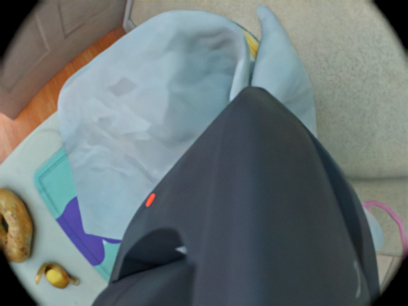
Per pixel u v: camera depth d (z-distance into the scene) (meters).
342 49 0.341
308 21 0.364
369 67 0.307
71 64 0.948
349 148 0.479
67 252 0.166
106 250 0.184
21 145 0.156
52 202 0.165
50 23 0.530
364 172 0.466
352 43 0.309
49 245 0.158
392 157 0.357
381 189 0.385
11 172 0.146
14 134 0.769
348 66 0.355
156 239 0.051
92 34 0.907
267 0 0.403
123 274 0.057
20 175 0.152
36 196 0.159
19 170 0.152
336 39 0.337
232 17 0.528
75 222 0.174
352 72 0.355
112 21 0.956
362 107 0.381
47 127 0.172
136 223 0.068
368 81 0.330
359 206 0.051
